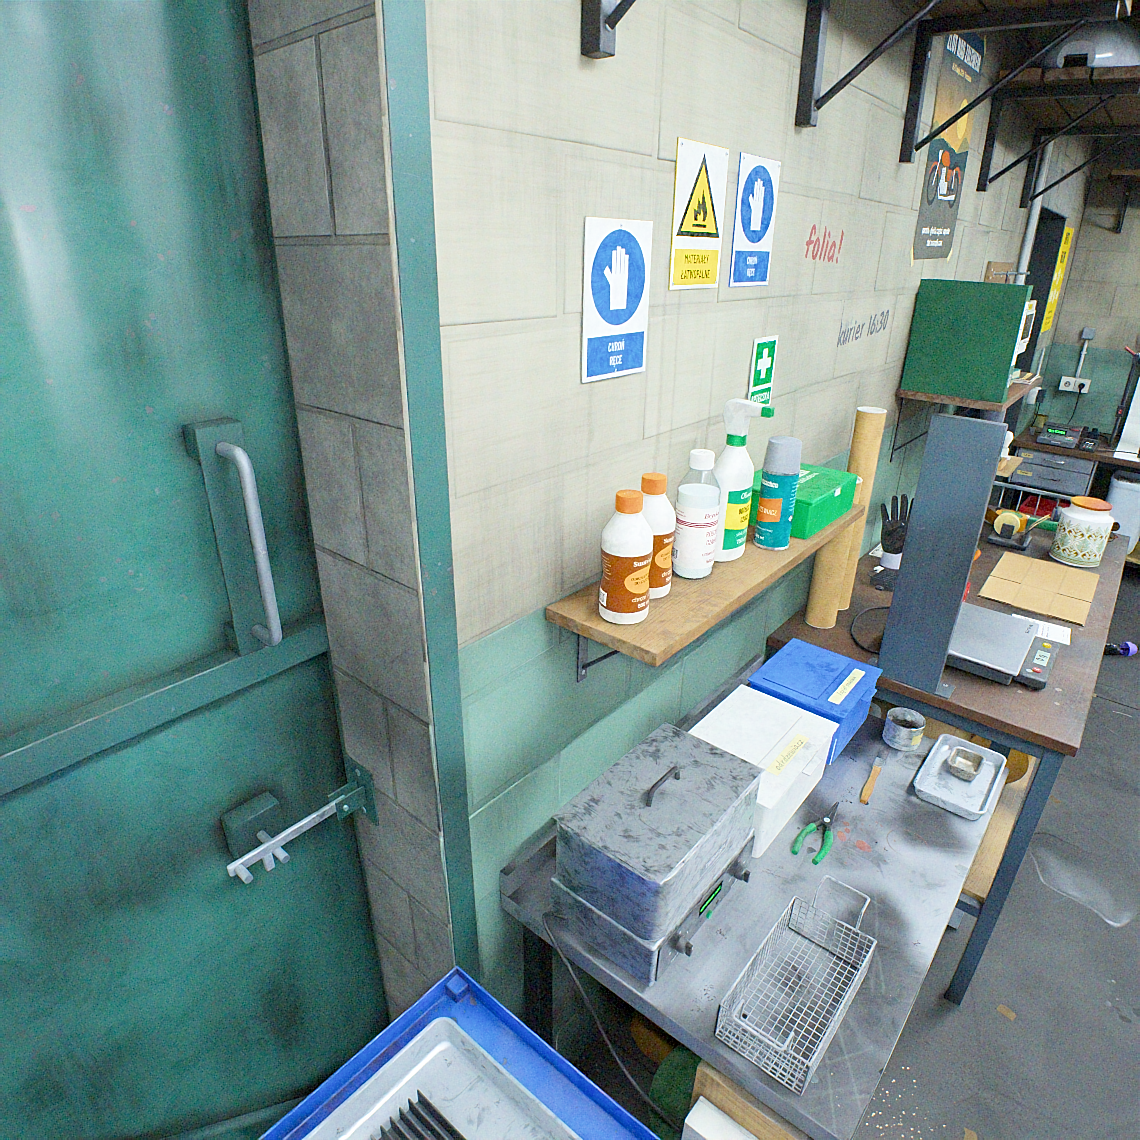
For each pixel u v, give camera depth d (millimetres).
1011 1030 1735
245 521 926
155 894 1013
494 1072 889
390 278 721
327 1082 867
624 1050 1709
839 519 1420
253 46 750
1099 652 1766
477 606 948
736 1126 939
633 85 893
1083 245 4363
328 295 800
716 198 1102
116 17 694
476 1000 1010
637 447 1137
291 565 1053
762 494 1248
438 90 685
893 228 1743
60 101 675
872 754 1525
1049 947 1955
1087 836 2344
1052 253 3886
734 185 1137
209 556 951
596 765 1329
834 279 1548
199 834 1048
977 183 2225
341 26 654
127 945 1005
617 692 1312
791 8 1121
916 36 1541
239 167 836
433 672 913
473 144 736
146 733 949
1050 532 2546
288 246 822
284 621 1068
